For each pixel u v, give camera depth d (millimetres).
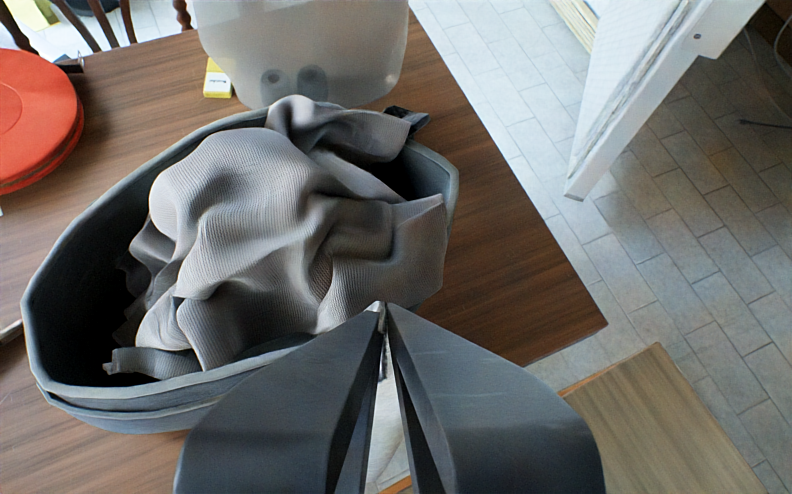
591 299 486
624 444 528
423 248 371
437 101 573
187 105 546
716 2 776
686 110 1592
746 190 1480
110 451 403
